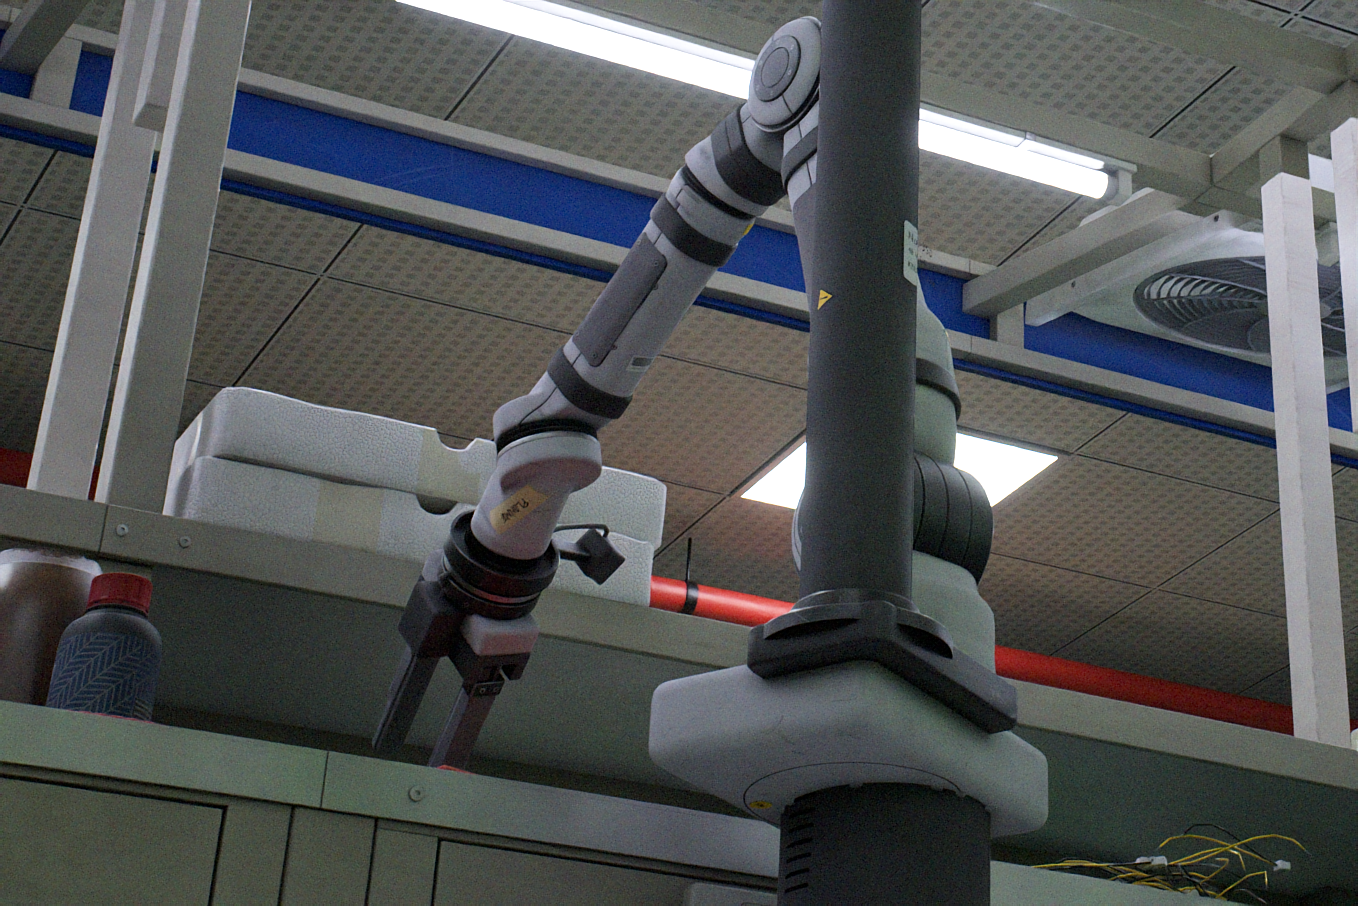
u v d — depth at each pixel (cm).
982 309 370.5
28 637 171.5
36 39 313.2
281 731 232.9
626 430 669.6
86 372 234.6
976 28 530.0
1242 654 788.9
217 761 137.3
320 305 617.2
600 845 144.7
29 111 318.4
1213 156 326.5
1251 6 524.7
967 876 136.0
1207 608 761.8
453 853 141.2
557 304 618.0
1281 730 782.9
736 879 147.9
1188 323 368.8
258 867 136.3
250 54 535.4
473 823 142.0
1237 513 711.4
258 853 136.6
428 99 548.9
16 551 176.5
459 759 179.8
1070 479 694.3
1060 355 377.3
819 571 133.8
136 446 206.2
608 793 244.1
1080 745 239.6
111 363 236.1
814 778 135.9
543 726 234.6
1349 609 762.8
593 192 353.1
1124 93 549.2
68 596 174.1
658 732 134.4
